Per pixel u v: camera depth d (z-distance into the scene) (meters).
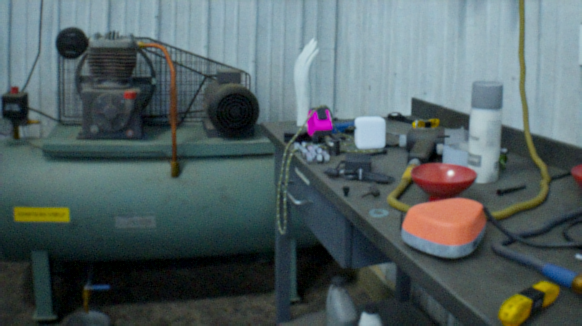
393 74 2.011
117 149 1.808
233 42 2.460
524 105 1.153
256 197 1.916
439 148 1.159
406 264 0.680
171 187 1.822
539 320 0.493
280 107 2.533
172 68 1.918
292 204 1.303
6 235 1.570
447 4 1.672
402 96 1.934
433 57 1.738
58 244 1.648
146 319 1.749
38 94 2.124
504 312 0.484
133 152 1.822
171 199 1.803
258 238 1.926
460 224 0.657
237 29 2.464
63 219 1.644
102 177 1.753
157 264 2.224
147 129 2.039
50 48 2.153
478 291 0.569
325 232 1.064
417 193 0.944
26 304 1.716
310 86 1.456
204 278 2.140
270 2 2.524
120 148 1.813
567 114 1.153
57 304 1.701
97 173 1.756
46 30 2.148
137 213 1.745
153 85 2.202
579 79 1.103
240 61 2.470
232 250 1.928
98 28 2.235
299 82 1.463
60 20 2.172
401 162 1.158
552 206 0.851
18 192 1.610
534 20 1.282
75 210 1.666
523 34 1.196
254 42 2.477
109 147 1.798
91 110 1.832
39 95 2.125
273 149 2.024
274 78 2.529
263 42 2.512
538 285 0.530
